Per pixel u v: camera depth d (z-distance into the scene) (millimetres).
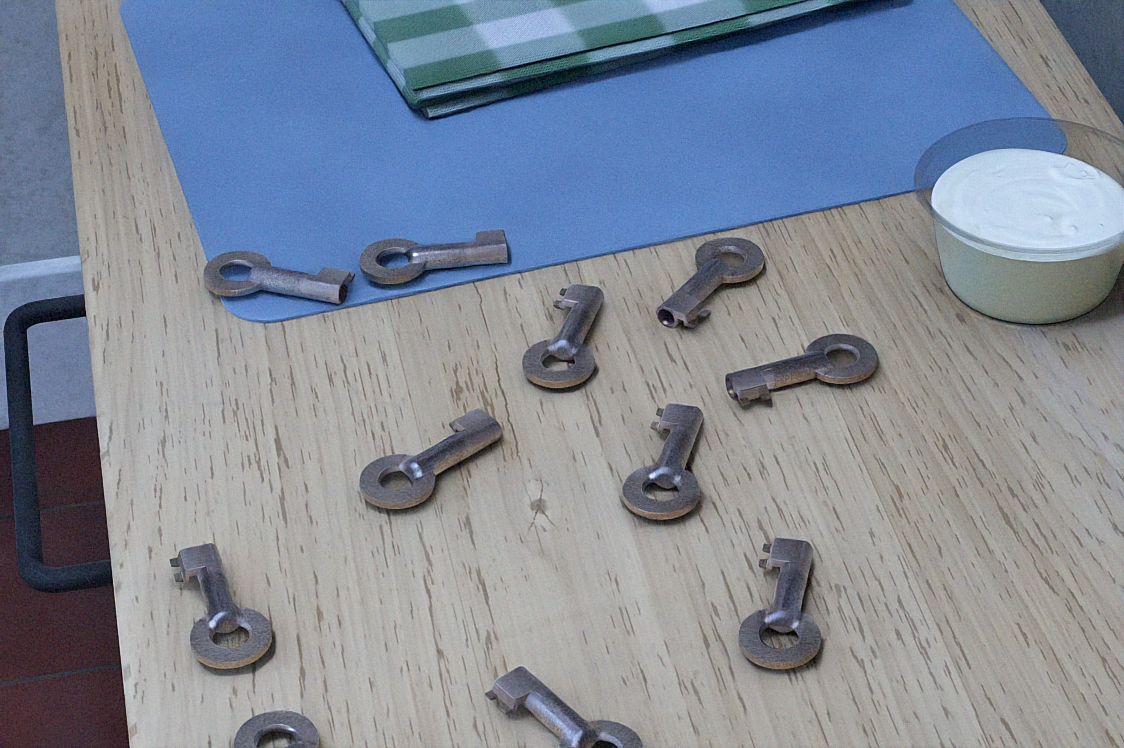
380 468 960
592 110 1149
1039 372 1002
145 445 985
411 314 1043
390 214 1093
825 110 1143
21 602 1636
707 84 1162
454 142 1133
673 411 976
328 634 904
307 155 1129
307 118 1151
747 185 1101
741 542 933
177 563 925
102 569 944
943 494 949
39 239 1701
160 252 1081
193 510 956
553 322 1036
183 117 1155
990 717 864
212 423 994
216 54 1195
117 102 1170
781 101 1149
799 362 996
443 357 1021
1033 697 870
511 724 868
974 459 964
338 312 1045
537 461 971
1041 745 853
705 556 928
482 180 1110
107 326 1043
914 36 1187
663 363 1013
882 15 1202
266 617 911
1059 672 878
